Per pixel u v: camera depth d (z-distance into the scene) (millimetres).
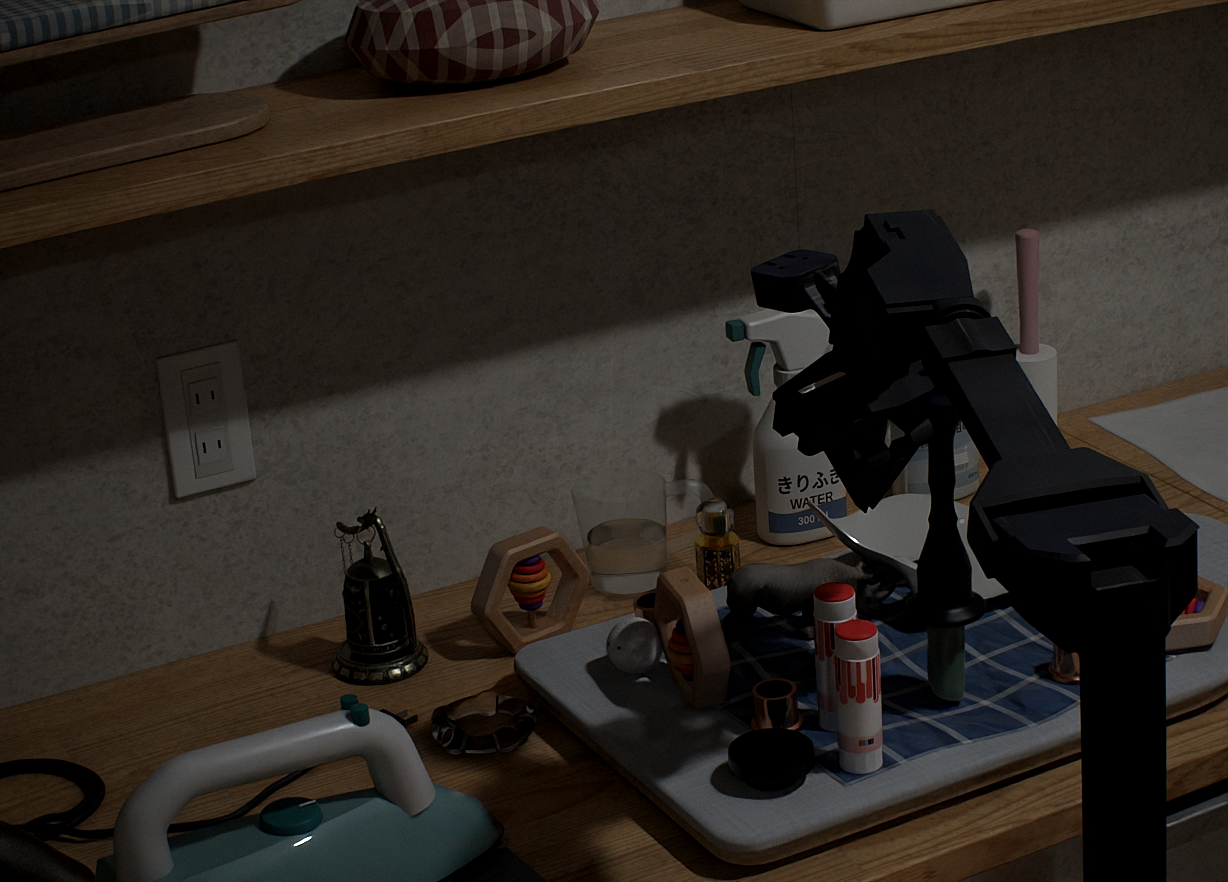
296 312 2023
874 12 1989
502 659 2028
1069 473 1356
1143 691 1289
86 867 1711
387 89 1901
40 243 1903
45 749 1930
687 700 1872
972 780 1764
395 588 1996
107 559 2008
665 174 2147
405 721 1920
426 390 2101
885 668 1896
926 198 2284
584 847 1750
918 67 2237
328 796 1671
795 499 2173
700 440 2246
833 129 2214
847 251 2260
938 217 1558
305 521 2084
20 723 1973
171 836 1632
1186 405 2427
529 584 2015
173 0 1747
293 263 2009
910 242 1532
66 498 1976
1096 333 2428
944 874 1718
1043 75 2305
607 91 1857
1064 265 2384
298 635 2092
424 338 2085
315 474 2075
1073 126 2339
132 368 1970
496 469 2156
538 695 1934
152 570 2030
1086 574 1263
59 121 1833
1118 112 2360
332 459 2079
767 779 1722
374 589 1985
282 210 1991
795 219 2223
